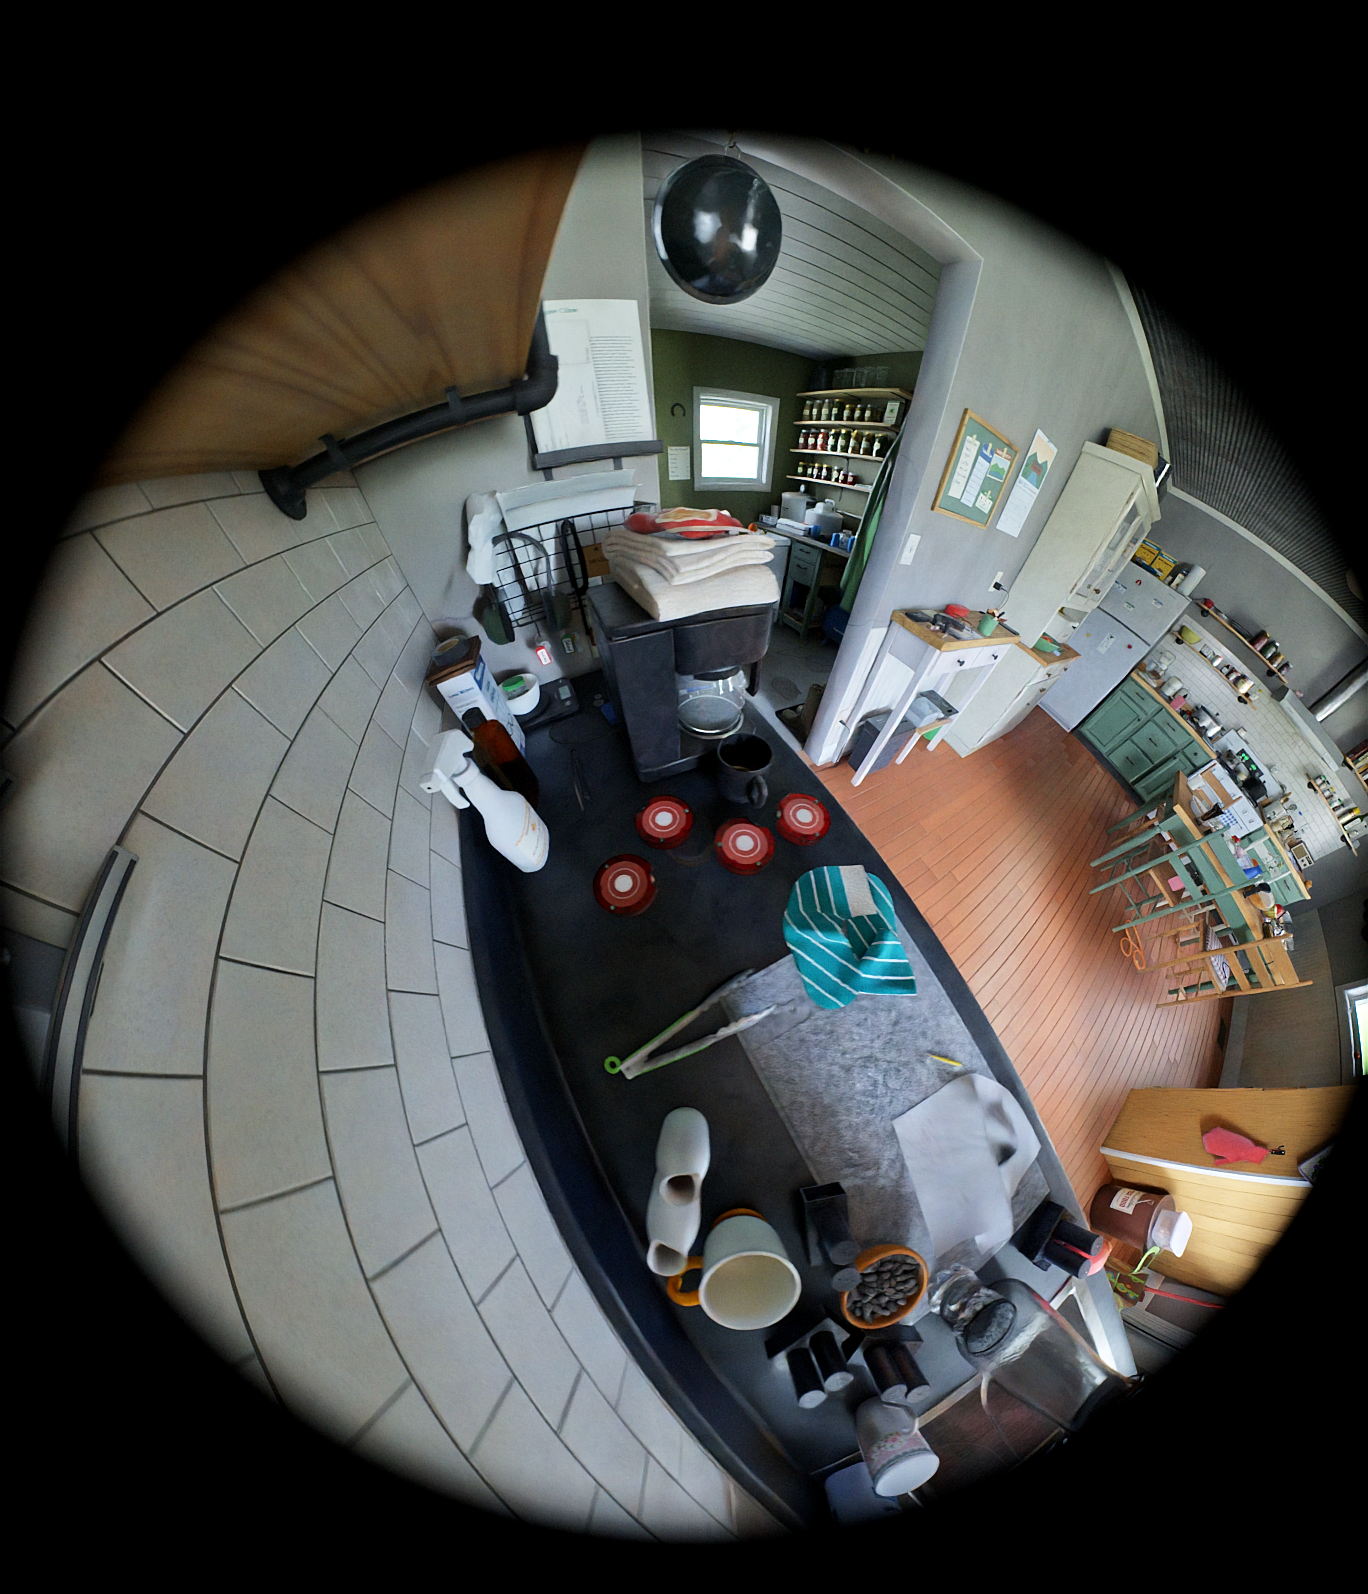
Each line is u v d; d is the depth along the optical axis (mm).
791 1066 339
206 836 74
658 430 1392
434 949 263
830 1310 162
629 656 342
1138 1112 560
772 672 2303
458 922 326
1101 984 1026
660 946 425
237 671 96
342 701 215
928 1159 256
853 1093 316
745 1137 299
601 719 665
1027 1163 220
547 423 273
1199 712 993
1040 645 1137
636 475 422
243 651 99
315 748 173
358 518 232
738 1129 305
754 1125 307
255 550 91
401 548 338
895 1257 174
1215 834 541
